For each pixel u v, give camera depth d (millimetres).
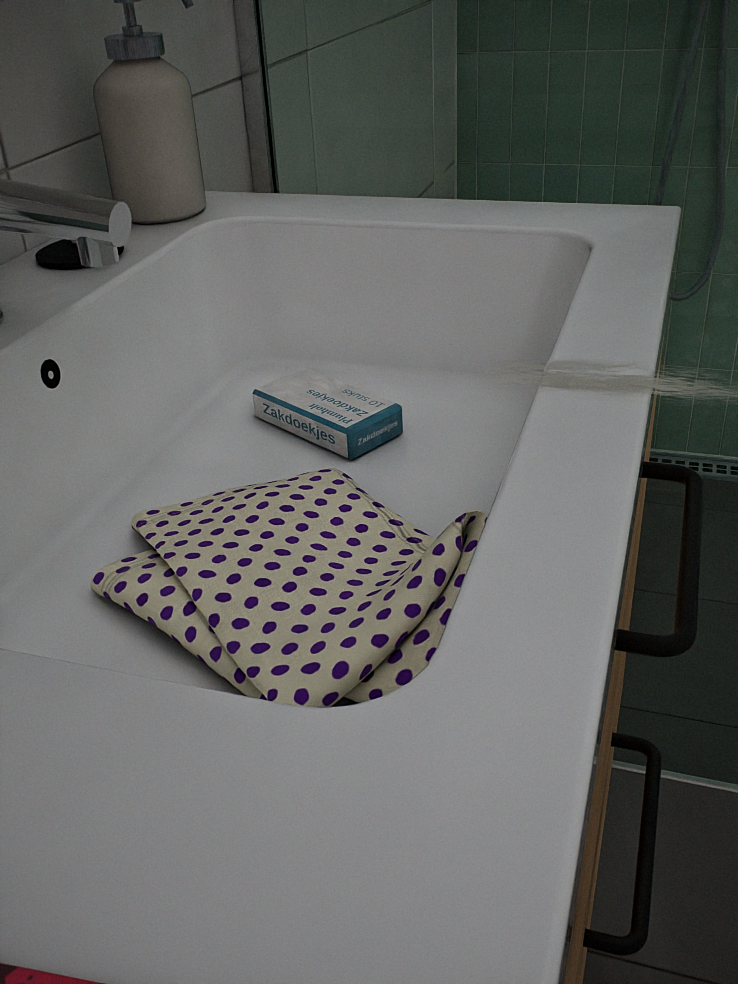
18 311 606
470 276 729
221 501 583
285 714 291
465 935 226
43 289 640
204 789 268
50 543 579
